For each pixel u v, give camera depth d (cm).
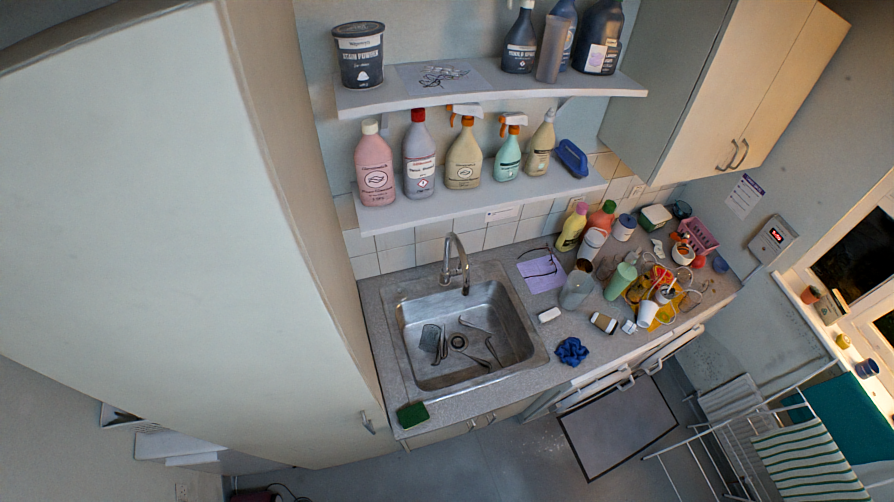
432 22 70.9
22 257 18.8
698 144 89.3
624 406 187.6
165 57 15.1
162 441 92.2
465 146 87.7
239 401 55.8
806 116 93.0
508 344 139.7
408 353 135.5
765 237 120.6
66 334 27.5
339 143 88.8
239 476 151.3
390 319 126.5
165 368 39.8
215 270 29.8
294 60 51.8
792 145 102.7
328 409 72.9
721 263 148.3
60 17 37.5
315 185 57.6
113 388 39.5
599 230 144.8
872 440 68.1
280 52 36.8
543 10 75.0
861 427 72.3
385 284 136.9
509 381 112.5
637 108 94.2
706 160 98.2
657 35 76.9
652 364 159.6
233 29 17.5
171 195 22.1
